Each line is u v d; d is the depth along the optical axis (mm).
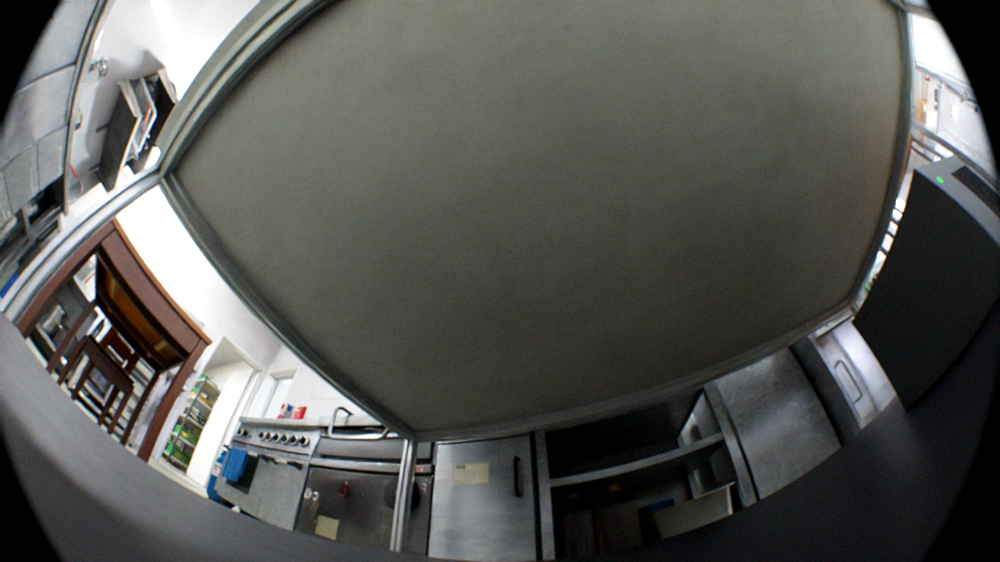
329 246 452
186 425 2917
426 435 916
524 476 877
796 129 278
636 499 1159
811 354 739
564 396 771
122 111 665
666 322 579
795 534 69
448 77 297
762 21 181
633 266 481
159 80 904
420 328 582
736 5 180
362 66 278
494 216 424
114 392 590
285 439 1329
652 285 509
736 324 598
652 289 516
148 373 1328
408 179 384
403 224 430
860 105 184
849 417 451
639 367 691
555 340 606
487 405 798
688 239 441
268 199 387
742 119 295
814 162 305
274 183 370
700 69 262
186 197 349
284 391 3438
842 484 84
